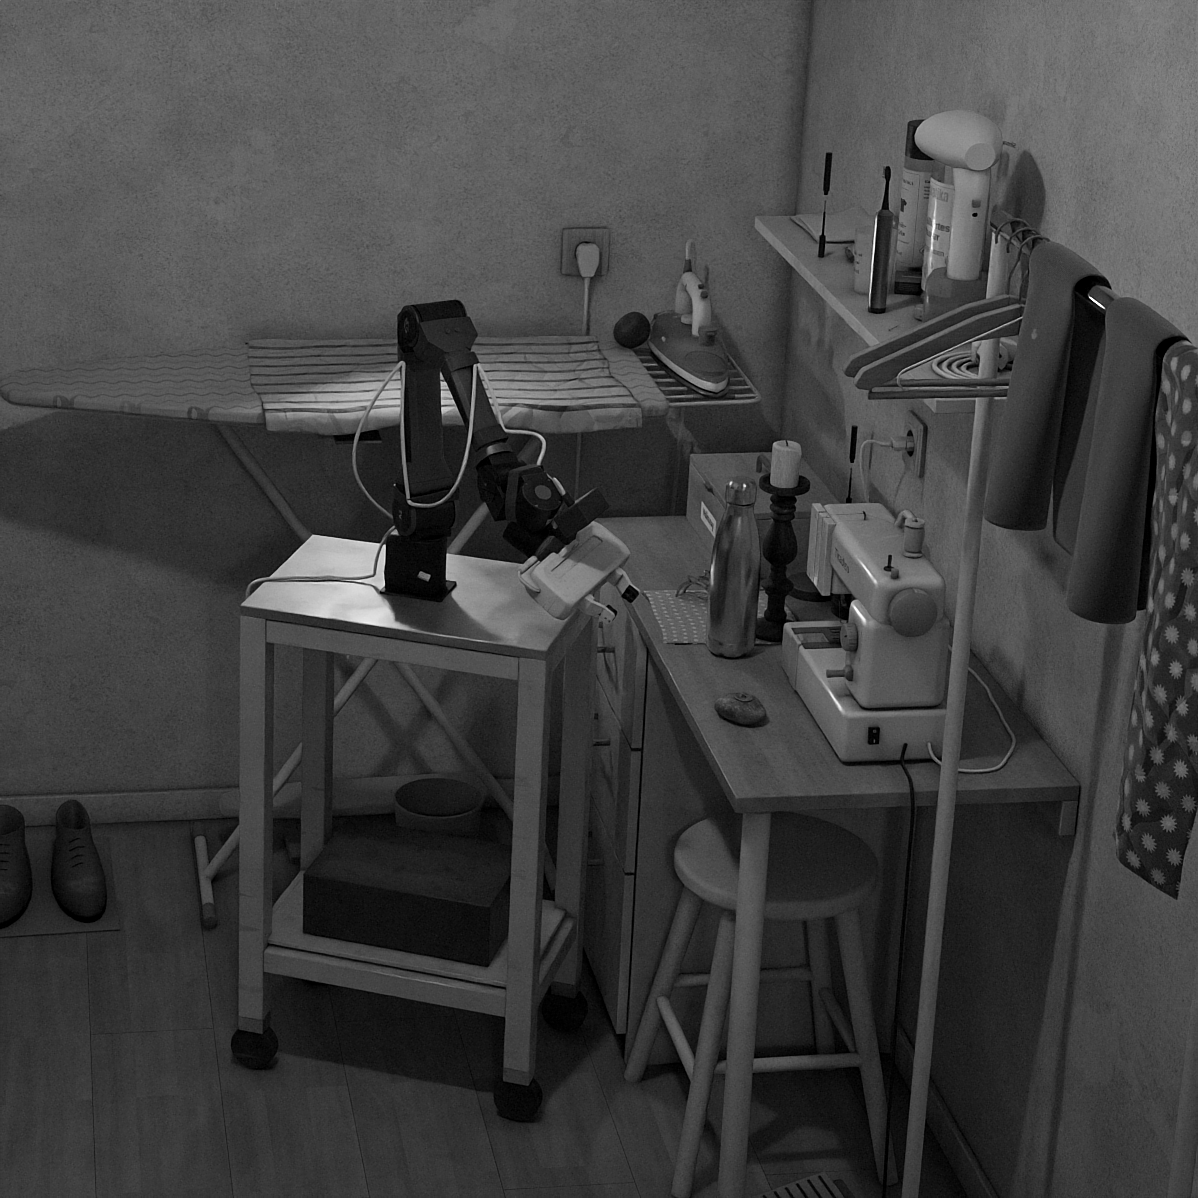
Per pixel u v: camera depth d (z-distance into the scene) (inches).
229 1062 167.41
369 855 165.89
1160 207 127.52
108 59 179.26
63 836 187.47
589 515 144.58
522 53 182.83
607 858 168.88
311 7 179.94
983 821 153.40
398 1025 171.89
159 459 188.70
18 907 182.93
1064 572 140.37
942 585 137.52
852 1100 165.26
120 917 183.92
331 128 182.75
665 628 156.19
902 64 165.11
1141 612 130.62
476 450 149.75
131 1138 159.54
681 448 193.67
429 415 156.23
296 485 190.68
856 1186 156.90
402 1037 170.58
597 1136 160.90
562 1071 167.39
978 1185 154.29
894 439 163.23
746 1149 144.50
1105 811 135.62
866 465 173.87
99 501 189.12
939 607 137.82
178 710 195.04
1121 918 133.93
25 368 185.31
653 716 160.61
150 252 183.85
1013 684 148.14
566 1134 161.01
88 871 184.73
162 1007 173.23
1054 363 116.63
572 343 186.31
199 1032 170.55
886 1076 167.87
